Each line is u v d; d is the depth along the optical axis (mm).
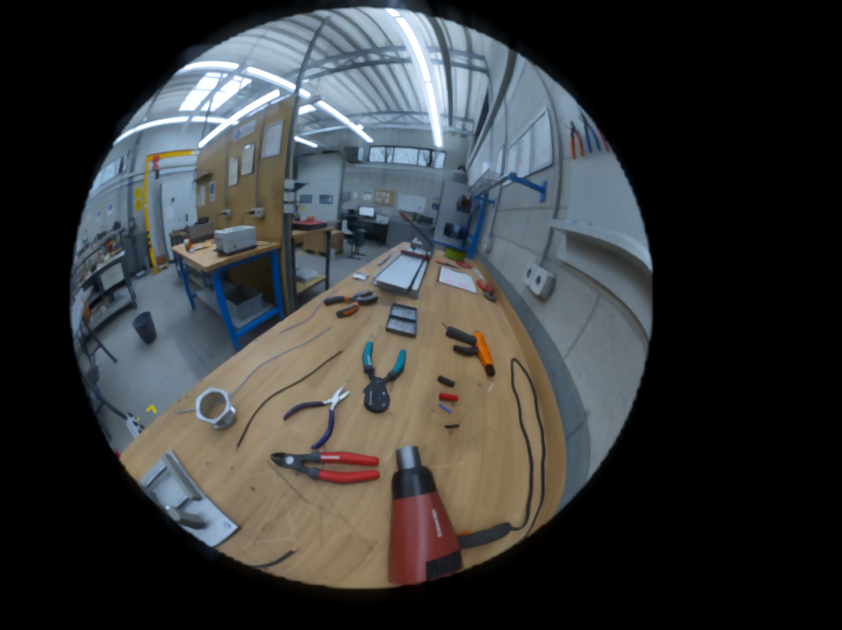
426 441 236
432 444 230
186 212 2903
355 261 3901
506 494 113
